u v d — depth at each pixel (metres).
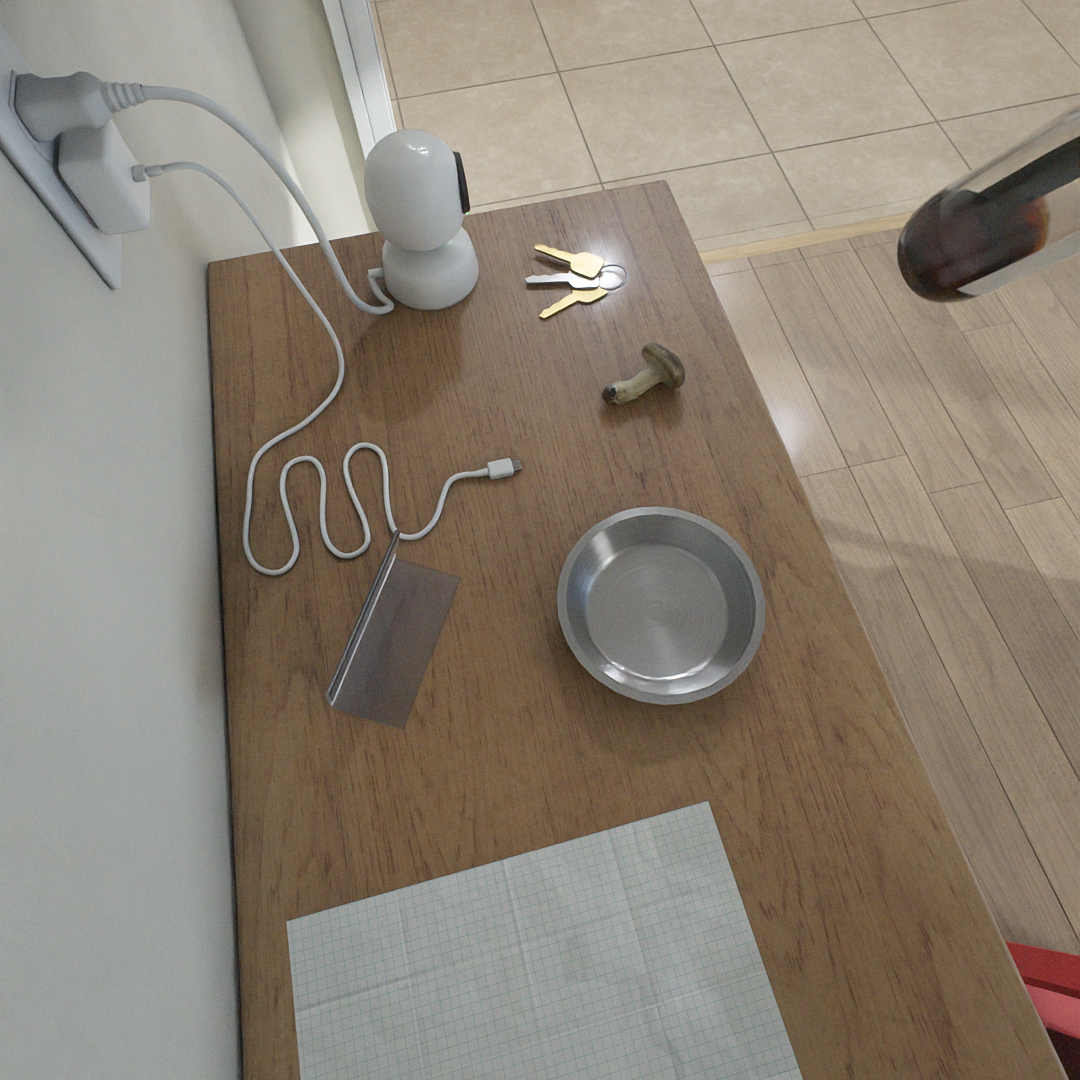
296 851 0.385
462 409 0.504
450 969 0.361
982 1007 0.350
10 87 0.326
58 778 0.261
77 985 0.249
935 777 1.168
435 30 2.043
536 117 1.877
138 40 0.533
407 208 0.461
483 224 0.581
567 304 0.540
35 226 0.330
